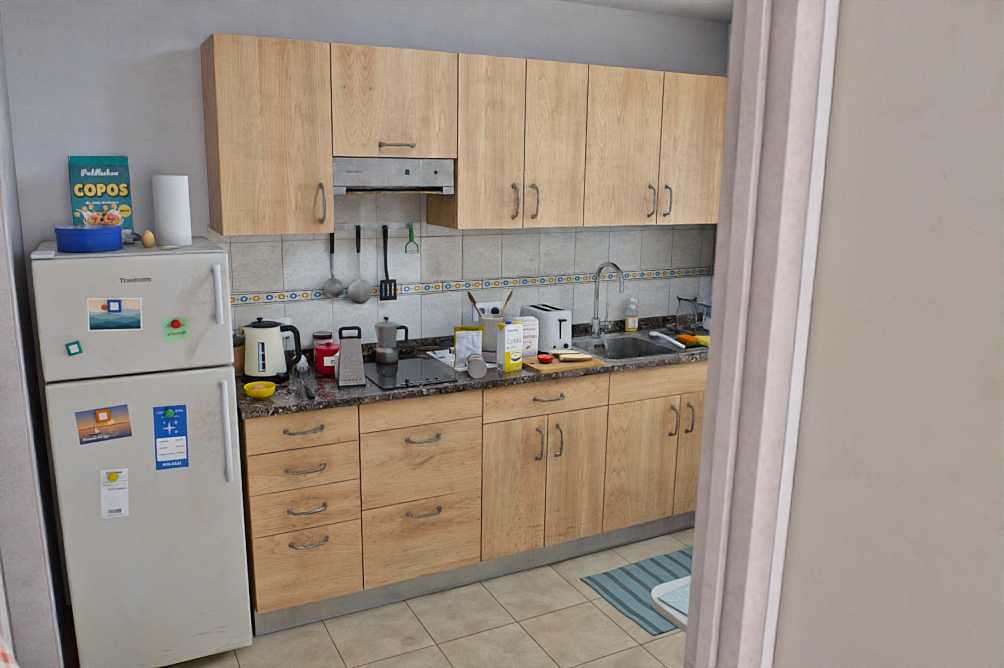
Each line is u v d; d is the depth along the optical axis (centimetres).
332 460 283.5
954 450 76.8
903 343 80.9
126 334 237.2
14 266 238.7
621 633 295.7
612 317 400.6
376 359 327.9
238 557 267.8
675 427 353.3
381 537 299.1
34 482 229.4
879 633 86.3
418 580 317.7
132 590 253.1
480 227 320.1
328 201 289.1
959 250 74.7
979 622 75.7
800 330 91.3
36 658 238.6
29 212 273.1
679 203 365.2
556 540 339.1
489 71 308.3
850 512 88.6
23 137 267.7
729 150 92.3
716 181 373.0
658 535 375.1
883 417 83.8
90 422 237.3
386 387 291.3
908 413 81.1
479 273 360.3
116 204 269.8
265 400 274.8
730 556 98.1
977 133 72.0
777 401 91.9
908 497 81.8
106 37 273.3
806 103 84.7
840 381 88.4
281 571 282.8
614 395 338.0
